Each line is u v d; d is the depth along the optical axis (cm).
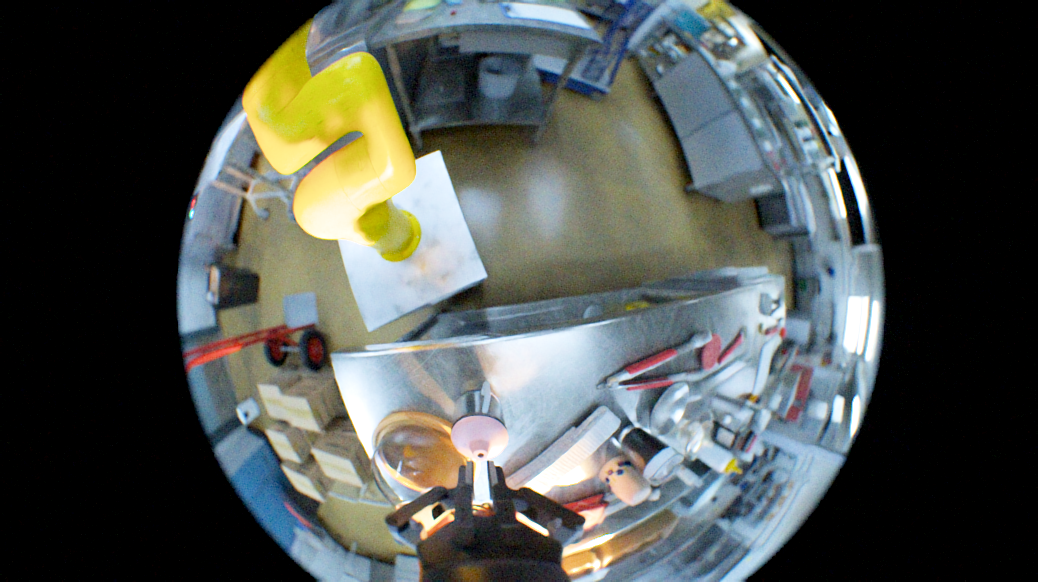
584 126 126.0
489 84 75.9
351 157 14.7
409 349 28.8
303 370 87.0
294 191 79.4
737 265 176.7
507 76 70.7
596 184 129.4
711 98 79.1
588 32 35.8
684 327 40.6
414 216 44.0
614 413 37.3
